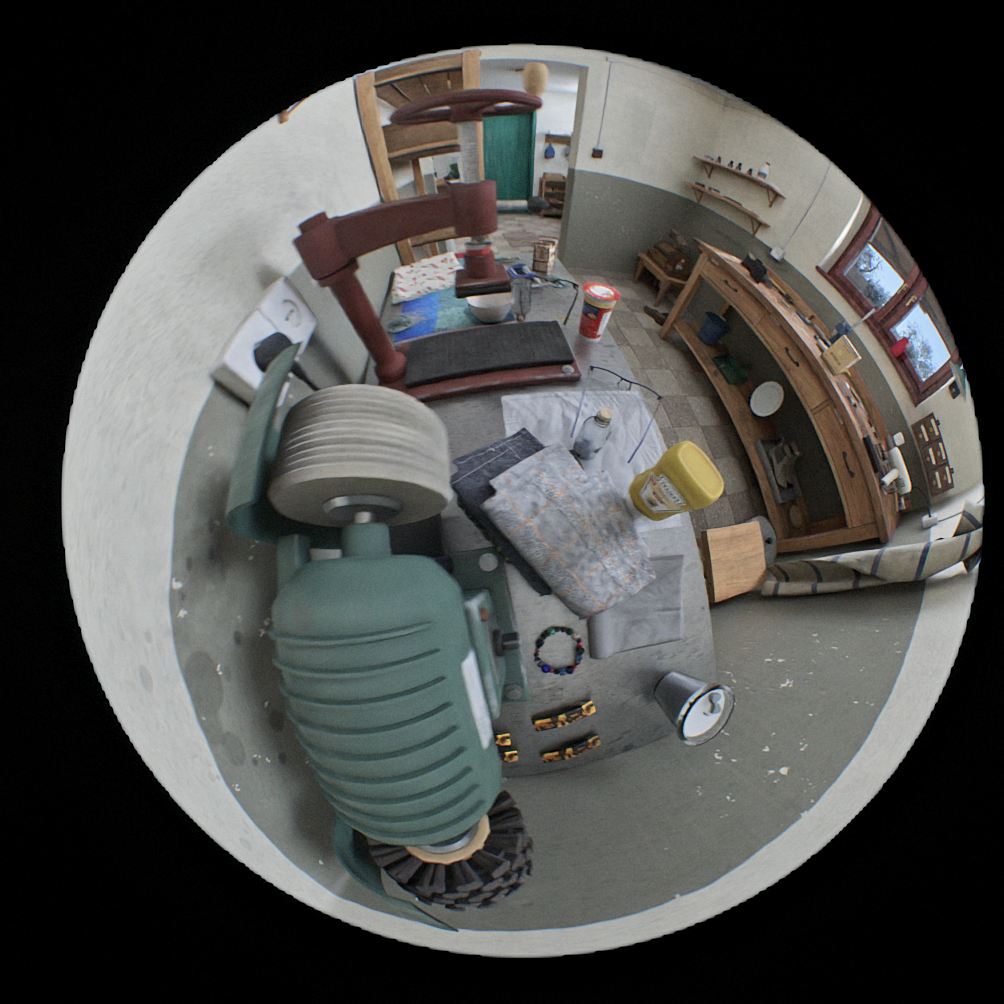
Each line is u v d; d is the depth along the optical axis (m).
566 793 0.187
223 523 0.121
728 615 0.597
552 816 0.149
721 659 0.394
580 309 0.463
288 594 0.080
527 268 0.493
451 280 0.484
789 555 0.865
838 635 0.211
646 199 0.959
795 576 0.531
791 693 0.184
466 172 0.107
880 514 0.328
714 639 0.497
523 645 0.285
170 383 0.055
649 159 0.578
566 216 1.230
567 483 0.261
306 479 0.089
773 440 1.082
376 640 0.082
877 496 0.341
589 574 0.254
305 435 0.093
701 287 1.343
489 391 0.386
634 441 0.365
